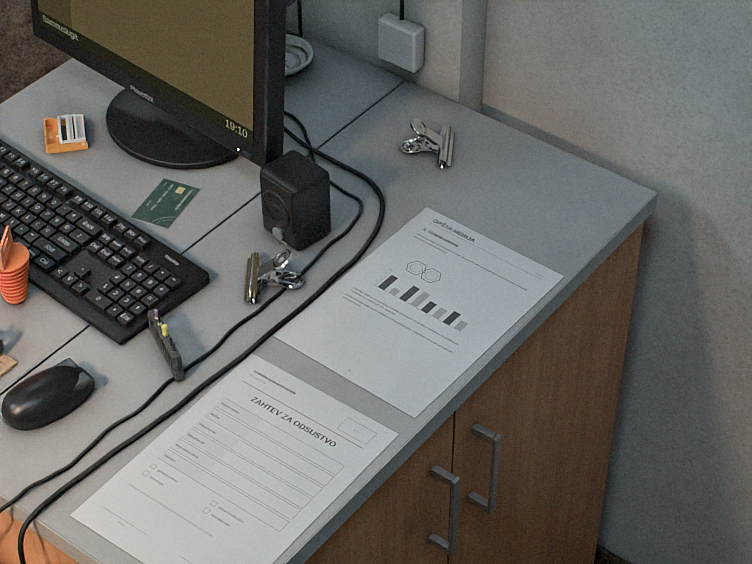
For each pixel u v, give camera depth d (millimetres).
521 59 2168
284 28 1871
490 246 1980
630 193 2056
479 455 1971
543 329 1966
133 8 2003
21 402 1742
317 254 1965
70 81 2239
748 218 2072
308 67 2262
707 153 2055
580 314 2050
